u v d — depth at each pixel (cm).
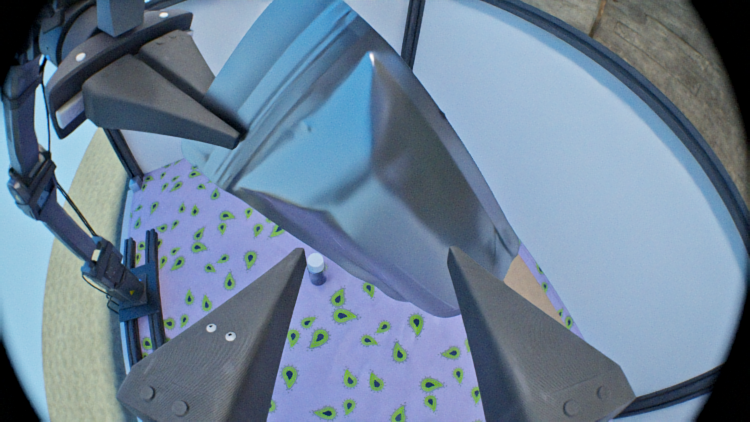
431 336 53.8
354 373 48.1
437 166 12.6
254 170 13.9
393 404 44.5
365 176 12.2
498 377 5.5
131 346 39.6
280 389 44.3
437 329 54.8
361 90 10.6
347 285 59.7
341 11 8.6
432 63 80.4
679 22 16.1
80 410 60.6
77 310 101.7
